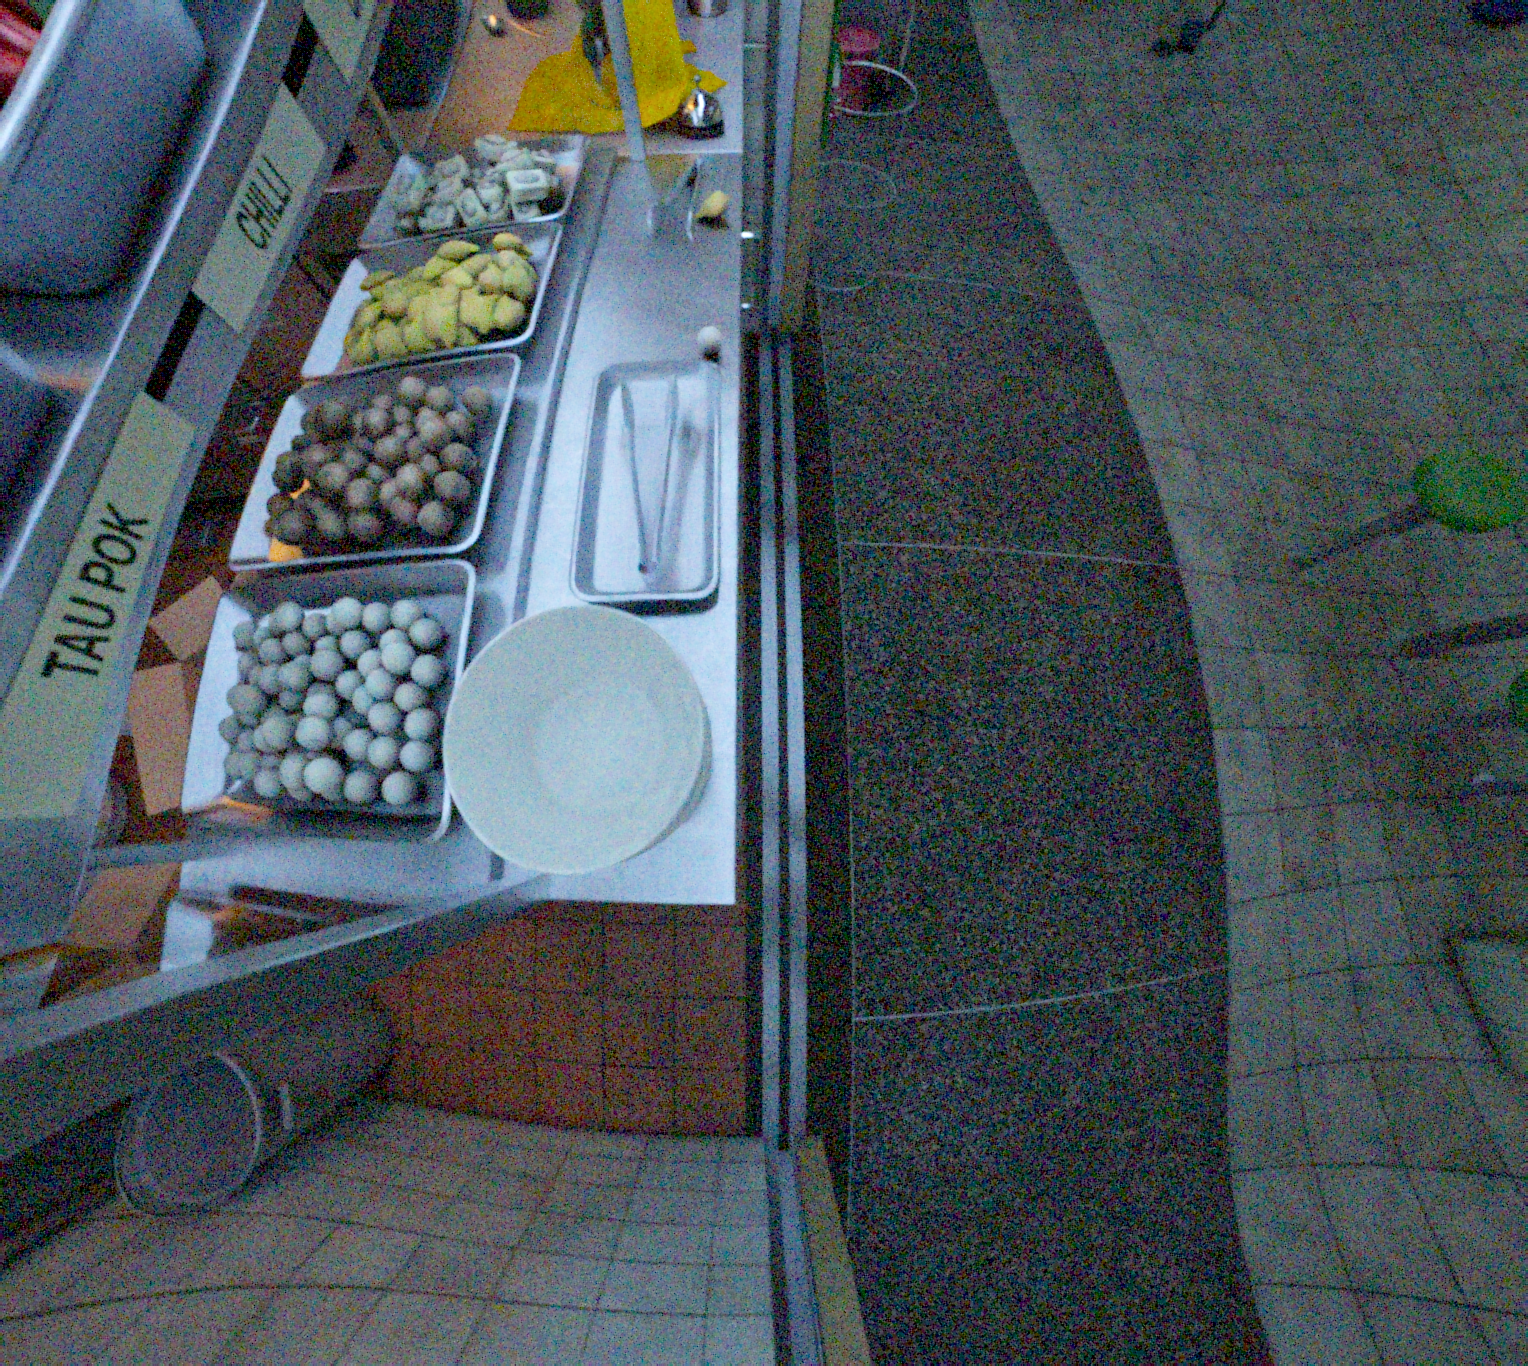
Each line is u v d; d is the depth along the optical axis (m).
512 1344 0.512
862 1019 1.126
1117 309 1.649
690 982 1.143
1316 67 2.098
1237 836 1.214
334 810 0.362
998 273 1.662
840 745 1.263
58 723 0.135
